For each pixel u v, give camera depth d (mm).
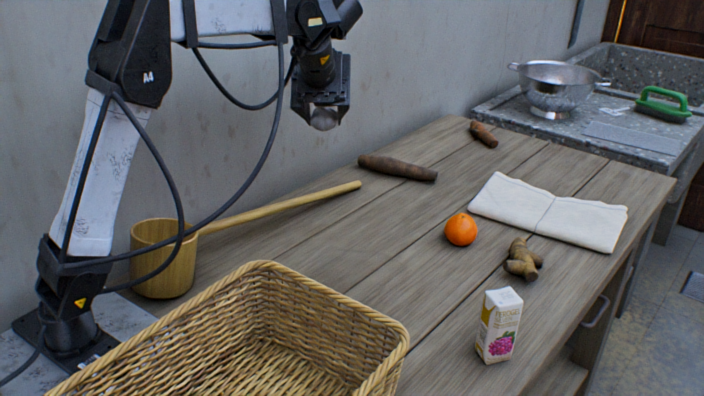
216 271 934
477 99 1765
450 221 1008
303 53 830
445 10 1450
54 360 719
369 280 921
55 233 688
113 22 653
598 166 1316
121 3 651
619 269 1332
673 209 2424
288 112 1128
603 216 1081
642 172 1293
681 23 2364
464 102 1703
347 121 1287
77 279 676
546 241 1033
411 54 1397
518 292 901
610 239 1005
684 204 2621
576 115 1701
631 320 2074
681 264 2392
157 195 950
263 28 753
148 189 932
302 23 781
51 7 722
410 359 769
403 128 1484
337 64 941
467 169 1289
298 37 824
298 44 828
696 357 1912
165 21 633
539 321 841
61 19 737
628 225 1087
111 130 654
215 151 1016
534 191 1172
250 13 733
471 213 1115
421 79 1472
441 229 1061
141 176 913
